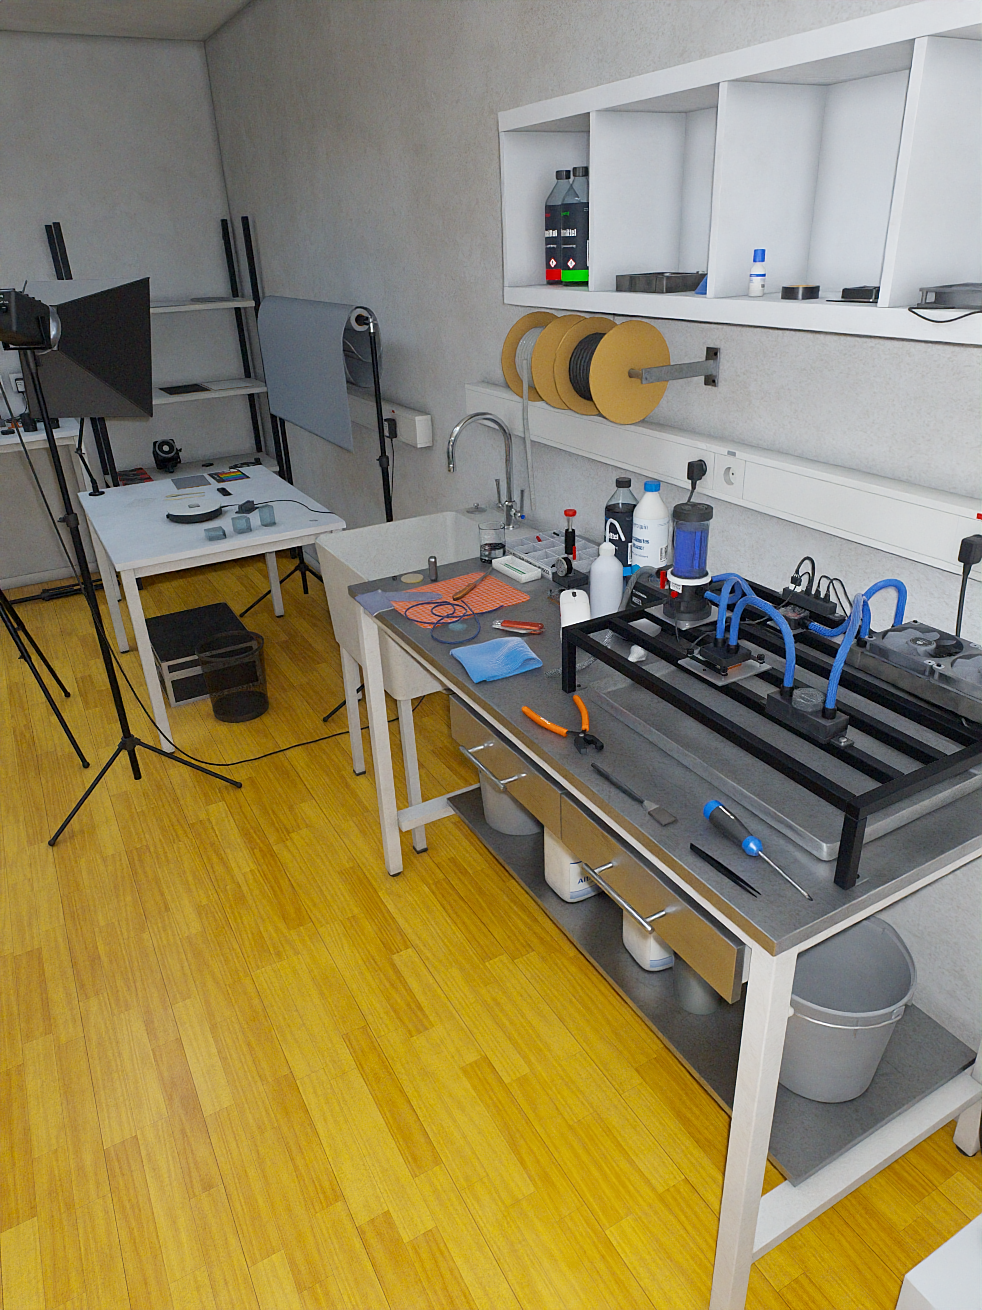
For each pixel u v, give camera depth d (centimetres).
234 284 485.0
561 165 205.0
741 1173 127.1
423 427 317.5
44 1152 182.1
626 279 177.0
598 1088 190.5
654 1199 168.3
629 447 211.1
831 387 163.6
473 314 272.8
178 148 453.3
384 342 337.5
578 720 154.6
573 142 204.4
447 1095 190.4
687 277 169.8
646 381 181.2
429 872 257.2
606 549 185.4
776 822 124.0
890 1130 157.6
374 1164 176.9
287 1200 170.9
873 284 150.2
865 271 150.9
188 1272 159.7
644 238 183.0
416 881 253.9
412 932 235.4
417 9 257.8
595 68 198.0
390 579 222.0
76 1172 177.9
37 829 284.1
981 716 123.0
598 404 183.9
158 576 497.8
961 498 144.3
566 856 205.2
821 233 156.6
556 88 211.6
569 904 210.9
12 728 345.2
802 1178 149.0
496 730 167.3
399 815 249.2
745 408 183.7
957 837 121.5
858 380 158.2
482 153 246.4
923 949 177.5
